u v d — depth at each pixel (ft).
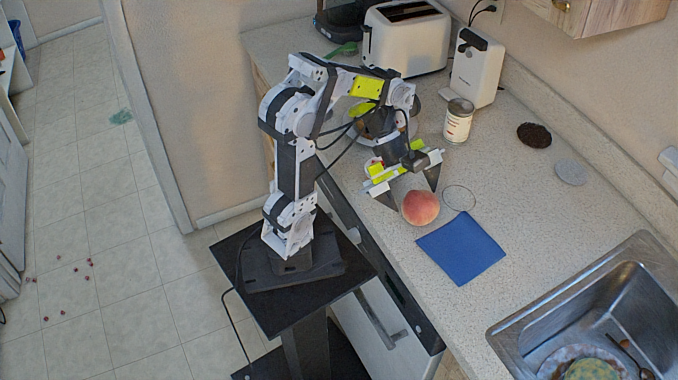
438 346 3.159
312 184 2.829
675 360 2.988
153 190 7.651
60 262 6.591
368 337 4.701
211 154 6.337
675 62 2.826
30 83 9.786
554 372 3.199
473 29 4.070
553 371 3.198
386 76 2.960
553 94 4.034
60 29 11.444
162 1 4.609
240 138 6.400
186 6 4.787
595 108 3.709
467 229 3.340
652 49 2.973
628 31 3.115
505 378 2.636
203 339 5.890
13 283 6.034
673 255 3.216
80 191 7.608
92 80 9.934
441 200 3.597
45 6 10.781
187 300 6.277
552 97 4.058
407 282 3.178
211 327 6.015
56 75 10.165
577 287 3.050
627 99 3.360
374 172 3.221
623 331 3.450
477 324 2.891
